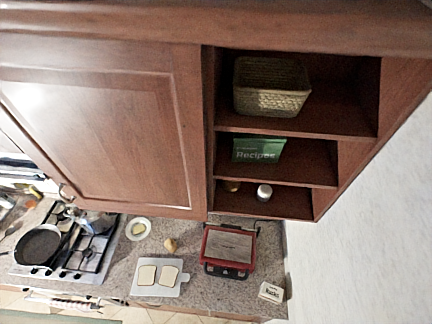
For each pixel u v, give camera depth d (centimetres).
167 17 34.4
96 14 35.2
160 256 141.6
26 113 59.2
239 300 127.1
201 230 152.4
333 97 69.4
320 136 60.0
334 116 63.8
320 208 89.5
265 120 62.4
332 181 78.0
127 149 66.4
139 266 136.9
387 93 56.4
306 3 48.9
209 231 139.7
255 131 61.0
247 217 158.6
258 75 69.3
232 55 72.0
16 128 64.1
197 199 85.1
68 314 197.6
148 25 37.6
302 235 113.0
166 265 136.2
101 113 56.4
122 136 62.2
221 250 132.6
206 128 60.5
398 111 52.1
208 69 47.3
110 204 96.5
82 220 131.7
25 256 135.6
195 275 134.9
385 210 56.5
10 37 43.4
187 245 146.0
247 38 37.8
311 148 87.6
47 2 34.2
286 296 128.6
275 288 120.3
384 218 56.6
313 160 83.8
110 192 88.3
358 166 66.1
